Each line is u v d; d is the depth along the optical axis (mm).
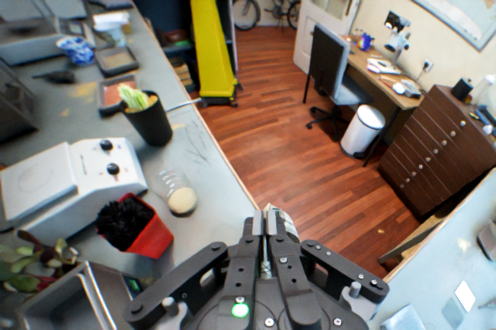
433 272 517
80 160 184
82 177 183
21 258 108
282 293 76
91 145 200
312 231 1371
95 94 257
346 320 79
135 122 236
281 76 1728
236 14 1628
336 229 1447
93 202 202
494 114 1073
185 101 369
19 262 106
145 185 278
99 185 199
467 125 934
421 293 483
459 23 791
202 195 342
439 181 1327
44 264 140
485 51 827
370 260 1483
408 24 820
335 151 1660
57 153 154
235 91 1341
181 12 750
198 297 76
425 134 1169
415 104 1121
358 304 97
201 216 332
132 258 255
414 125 1180
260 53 1740
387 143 1956
